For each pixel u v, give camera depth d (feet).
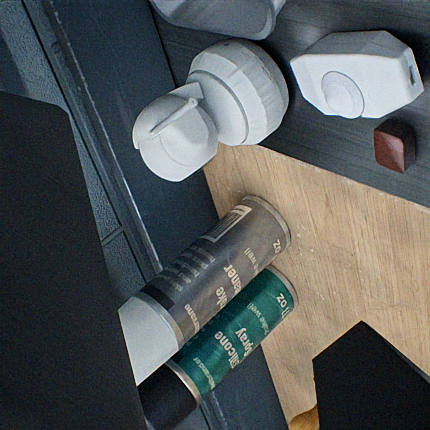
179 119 1.861
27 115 0.214
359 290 2.400
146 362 2.216
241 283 2.400
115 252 2.582
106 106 2.282
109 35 2.210
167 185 2.559
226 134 2.022
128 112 2.347
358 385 0.348
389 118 1.828
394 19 1.631
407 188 1.936
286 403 3.435
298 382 3.192
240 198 2.593
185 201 2.642
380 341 0.350
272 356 3.223
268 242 2.434
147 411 2.419
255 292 2.655
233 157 2.462
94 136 2.369
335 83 1.691
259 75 1.939
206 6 1.991
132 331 2.210
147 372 2.238
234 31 1.859
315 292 2.614
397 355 0.339
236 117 1.958
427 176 1.855
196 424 3.203
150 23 2.298
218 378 2.556
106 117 2.295
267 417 3.443
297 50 1.919
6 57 2.081
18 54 2.103
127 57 2.279
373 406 0.336
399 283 2.218
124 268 2.634
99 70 2.224
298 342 2.955
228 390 3.170
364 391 0.344
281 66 2.003
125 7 2.217
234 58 1.941
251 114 1.954
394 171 1.932
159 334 2.229
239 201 2.611
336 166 2.095
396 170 1.841
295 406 3.379
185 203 2.645
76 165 0.201
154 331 2.224
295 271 2.626
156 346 2.226
